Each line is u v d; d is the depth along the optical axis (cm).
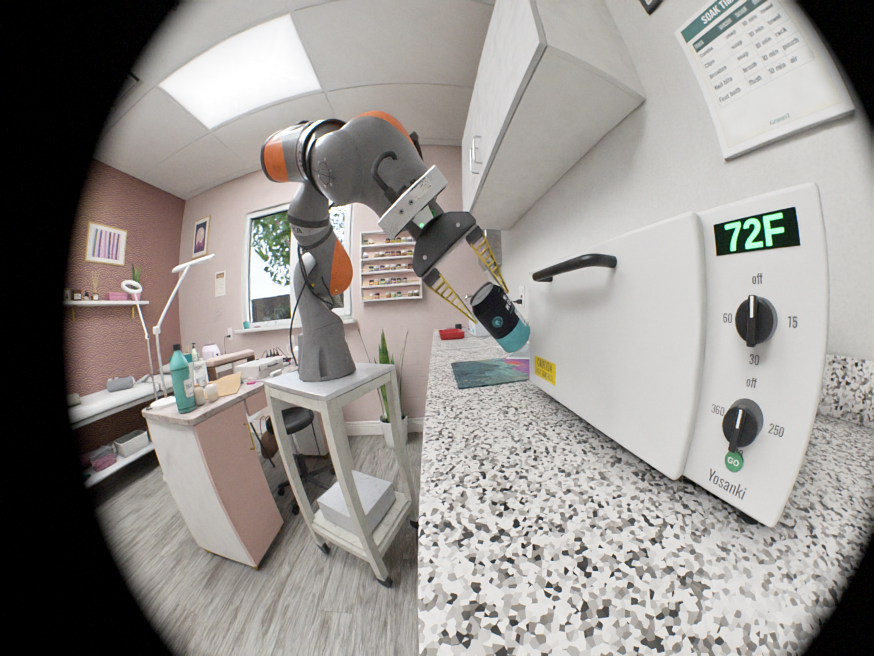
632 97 32.9
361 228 169.0
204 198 107.2
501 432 25.4
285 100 80.1
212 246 119.6
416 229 27.9
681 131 27.3
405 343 172.4
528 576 8.8
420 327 189.9
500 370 51.9
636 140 39.2
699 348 10.5
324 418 50.6
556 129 49.4
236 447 53.3
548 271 23.7
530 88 36.3
